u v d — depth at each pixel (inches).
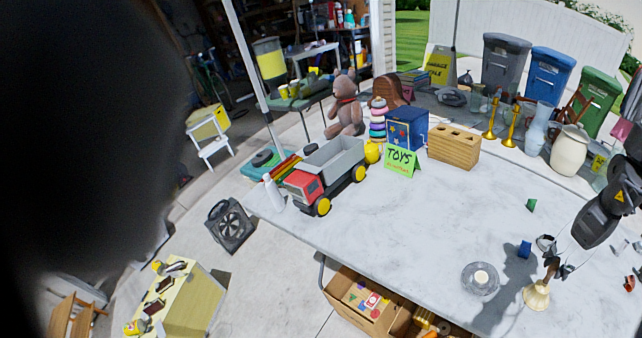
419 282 23.64
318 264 53.48
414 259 24.67
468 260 25.98
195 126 45.45
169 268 27.02
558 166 37.41
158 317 24.64
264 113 29.58
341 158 23.19
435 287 23.77
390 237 25.30
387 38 98.06
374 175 29.49
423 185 30.09
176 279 28.73
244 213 47.02
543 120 33.27
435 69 90.91
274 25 83.31
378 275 23.06
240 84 112.02
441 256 25.50
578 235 13.83
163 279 26.07
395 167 30.04
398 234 25.68
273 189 21.22
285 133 77.77
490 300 24.42
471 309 23.56
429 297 23.17
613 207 11.52
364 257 23.57
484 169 34.36
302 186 20.09
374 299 49.27
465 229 27.87
